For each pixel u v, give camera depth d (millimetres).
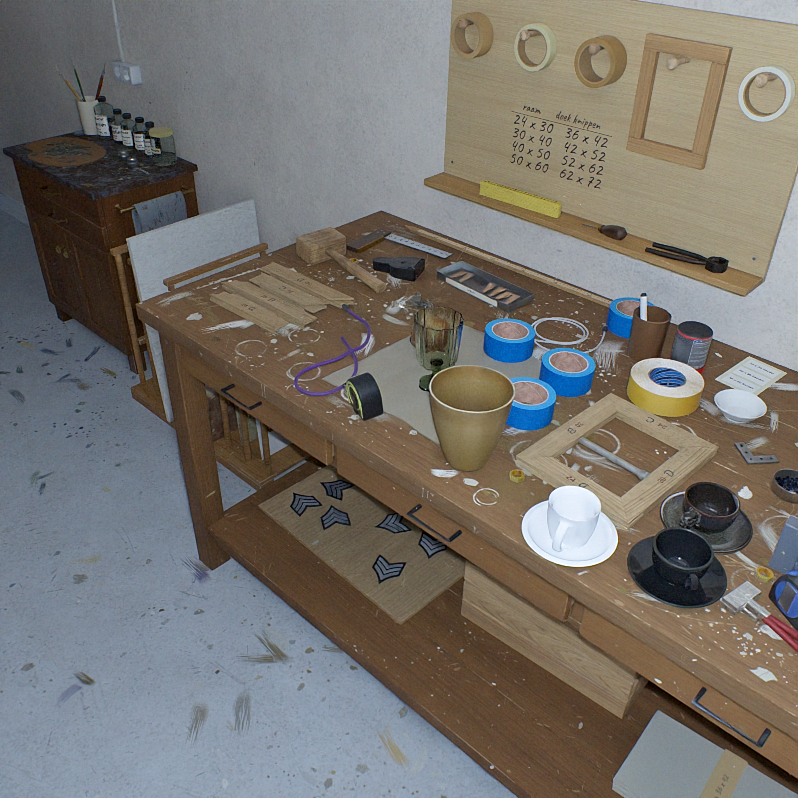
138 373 3112
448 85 2073
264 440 2621
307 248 2116
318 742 1973
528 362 1762
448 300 1992
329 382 1685
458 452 1414
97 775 1892
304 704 2058
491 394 1466
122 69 3084
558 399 1650
